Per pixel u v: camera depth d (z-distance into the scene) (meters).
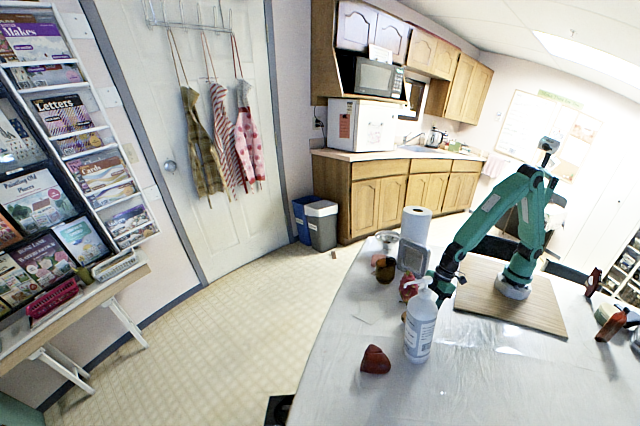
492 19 0.776
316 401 0.615
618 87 1.262
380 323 0.802
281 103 0.861
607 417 0.919
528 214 0.723
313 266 1.860
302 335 1.512
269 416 0.946
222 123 0.676
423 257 0.879
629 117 1.553
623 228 2.363
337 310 0.776
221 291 1.447
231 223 1.274
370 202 1.888
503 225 3.238
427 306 0.598
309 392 0.619
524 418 0.794
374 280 0.899
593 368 1.031
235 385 1.205
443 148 2.260
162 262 0.956
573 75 1.412
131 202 0.544
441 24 0.956
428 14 0.803
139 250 0.731
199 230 1.073
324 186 1.634
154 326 1.105
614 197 2.151
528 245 0.888
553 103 1.746
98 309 0.674
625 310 0.989
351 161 1.374
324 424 0.596
